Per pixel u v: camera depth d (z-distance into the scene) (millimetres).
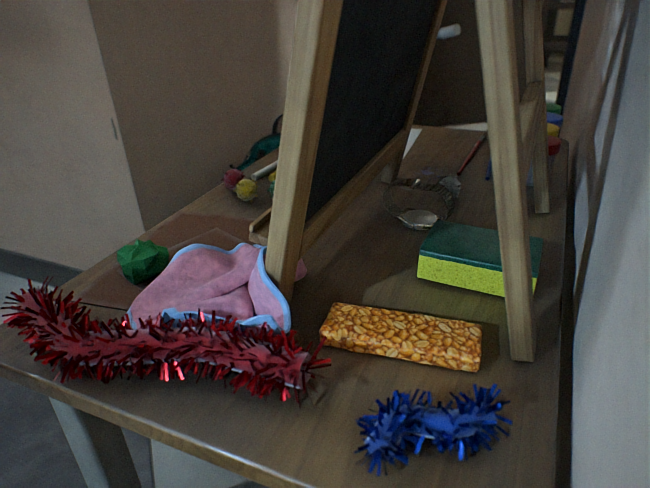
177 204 1061
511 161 291
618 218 299
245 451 298
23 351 386
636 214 252
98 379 333
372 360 363
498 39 264
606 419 232
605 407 239
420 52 542
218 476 742
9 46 898
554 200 591
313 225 394
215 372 348
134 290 452
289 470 286
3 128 1016
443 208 583
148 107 936
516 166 291
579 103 908
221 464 305
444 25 2031
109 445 472
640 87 309
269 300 377
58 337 349
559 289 432
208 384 348
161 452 783
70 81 876
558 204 581
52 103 921
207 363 340
